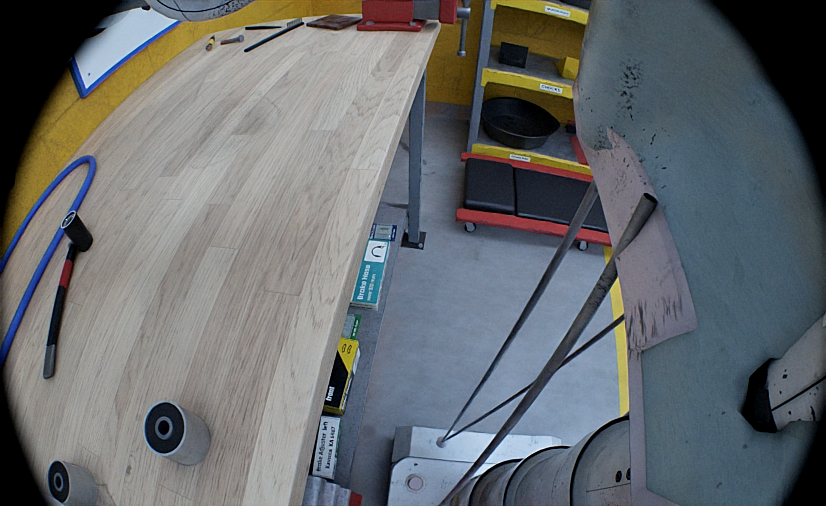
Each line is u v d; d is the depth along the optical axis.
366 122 0.483
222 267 0.353
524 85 1.397
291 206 0.396
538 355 1.288
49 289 0.334
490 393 1.217
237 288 0.340
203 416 0.274
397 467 0.866
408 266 1.470
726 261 0.085
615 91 0.128
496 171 1.583
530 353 1.292
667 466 0.083
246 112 0.513
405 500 0.823
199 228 0.381
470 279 1.446
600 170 0.154
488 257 1.503
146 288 0.338
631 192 0.130
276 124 0.487
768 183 0.070
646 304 0.111
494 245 1.536
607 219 0.143
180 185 0.423
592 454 0.267
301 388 0.293
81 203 0.421
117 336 0.307
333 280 0.347
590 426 1.151
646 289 0.112
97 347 0.298
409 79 0.559
